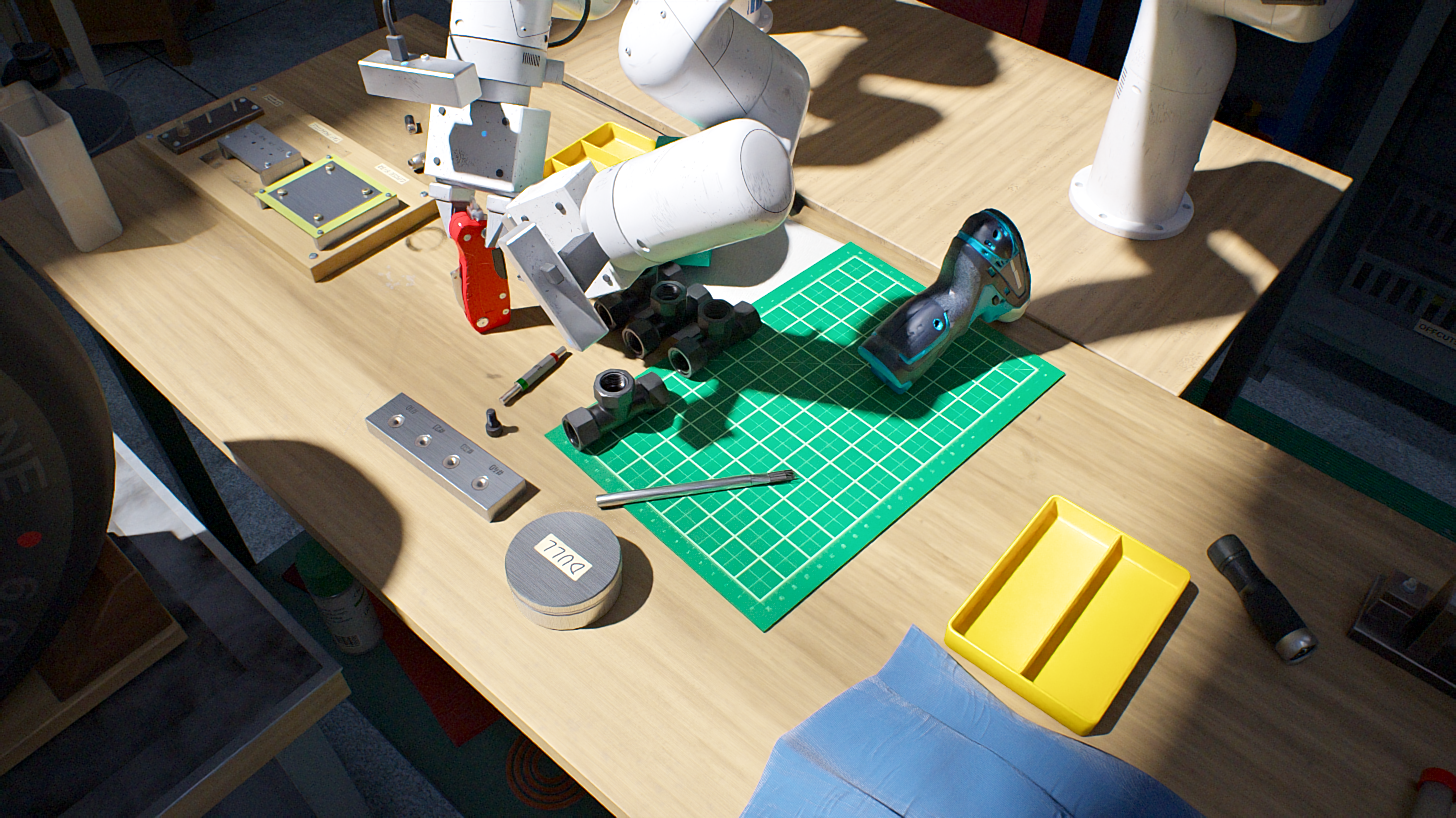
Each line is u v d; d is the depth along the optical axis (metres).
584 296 0.691
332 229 0.932
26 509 0.604
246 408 0.825
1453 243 2.092
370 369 0.857
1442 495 1.915
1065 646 0.686
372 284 0.931
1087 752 0.627
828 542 0.741
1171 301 0.956
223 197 0.989
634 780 0.622
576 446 0.793
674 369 0.858
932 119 1.163
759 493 0.771
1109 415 0.835
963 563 0.734
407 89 0.723
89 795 0.685
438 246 0.969
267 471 0.781
